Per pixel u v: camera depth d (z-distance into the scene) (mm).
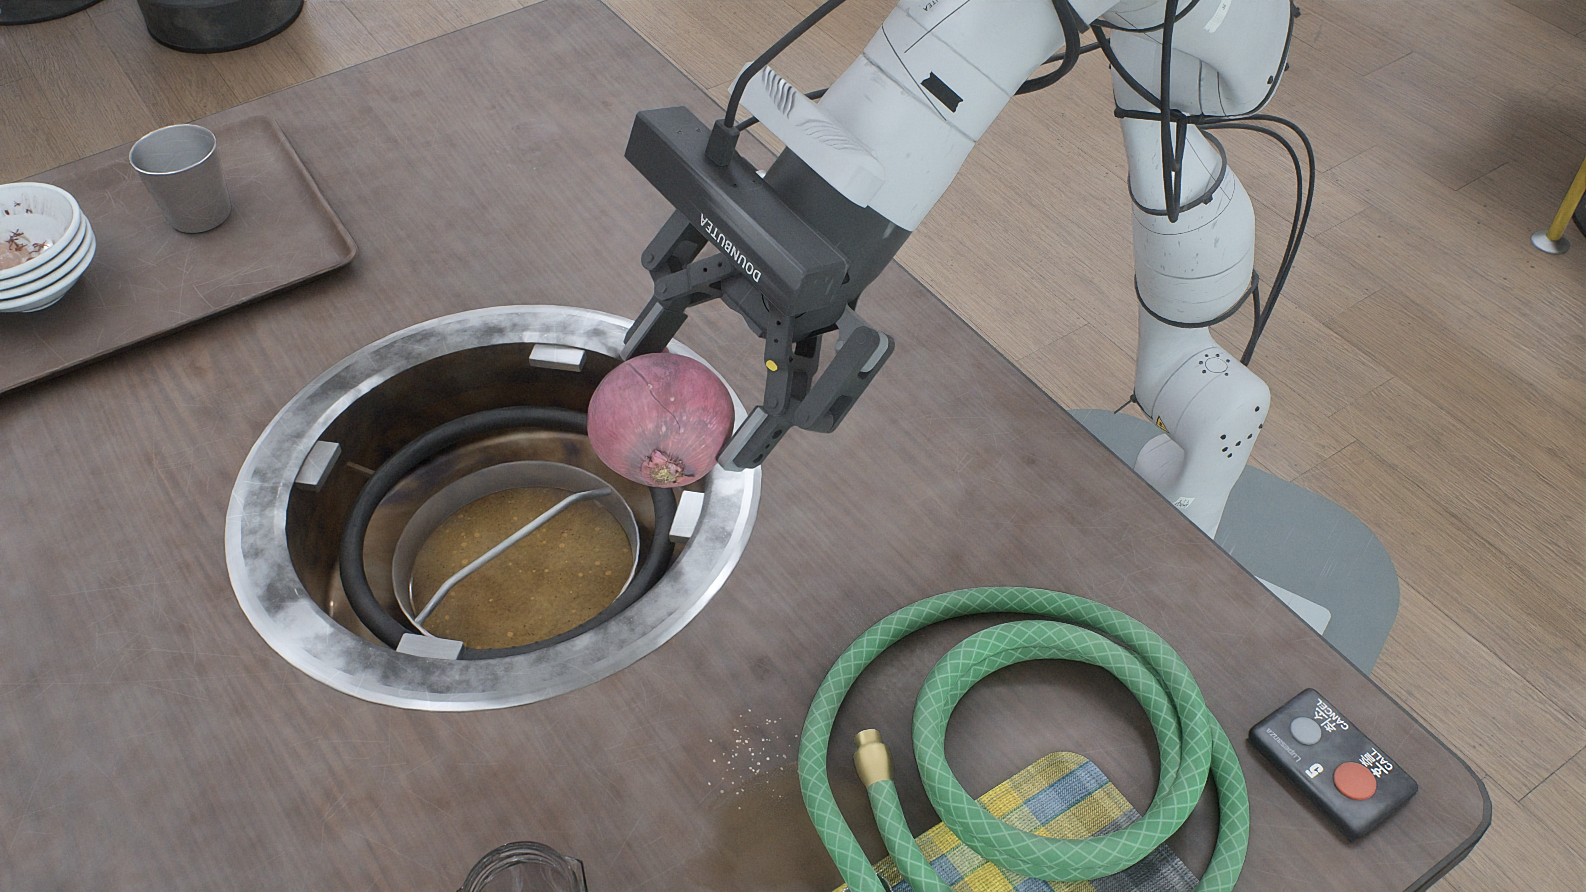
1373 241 2313
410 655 923
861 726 885
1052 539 984
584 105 1352
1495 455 1991
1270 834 832
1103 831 831
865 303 1154
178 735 886
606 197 1254
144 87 2664
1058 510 1002
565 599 1091
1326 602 1458
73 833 841
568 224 1229
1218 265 1037
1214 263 1034
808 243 595
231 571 972
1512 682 1737
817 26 2782
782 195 650
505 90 1371
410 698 900
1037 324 2187
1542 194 2393
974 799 849
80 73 2700
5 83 2679
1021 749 872
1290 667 910
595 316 1144
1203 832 833
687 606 946
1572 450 1996
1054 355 2140
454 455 1198
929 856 822
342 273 1188
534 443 1207
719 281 713
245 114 1348
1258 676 906
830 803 809
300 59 2723
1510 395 2071
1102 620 909
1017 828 799
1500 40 2718
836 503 1009
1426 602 1820
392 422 1135
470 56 1412
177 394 1092
